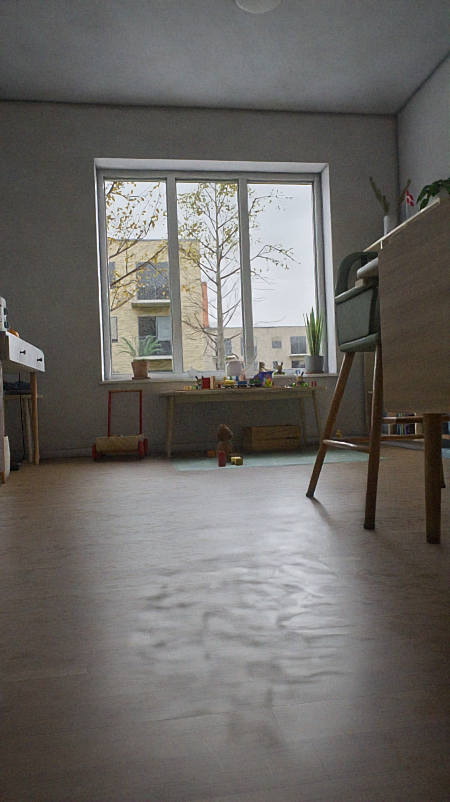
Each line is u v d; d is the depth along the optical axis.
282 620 0.897
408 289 1.231
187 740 0.586
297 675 0.715
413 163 4.249
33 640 0.857
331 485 2.276
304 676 0.712
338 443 1.831
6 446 2.887
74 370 4.123
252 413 4.311
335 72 3.879
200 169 4.435
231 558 1.266
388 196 4.484
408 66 3.843
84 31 3.355
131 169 4.384
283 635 0.839
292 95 4.150
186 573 1.167
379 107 4.371
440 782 0.507
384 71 3.891
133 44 3.494
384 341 1.362
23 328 4.074
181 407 4.234
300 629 0.859
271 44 3.547
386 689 0.672
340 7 3.237
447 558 1.200
